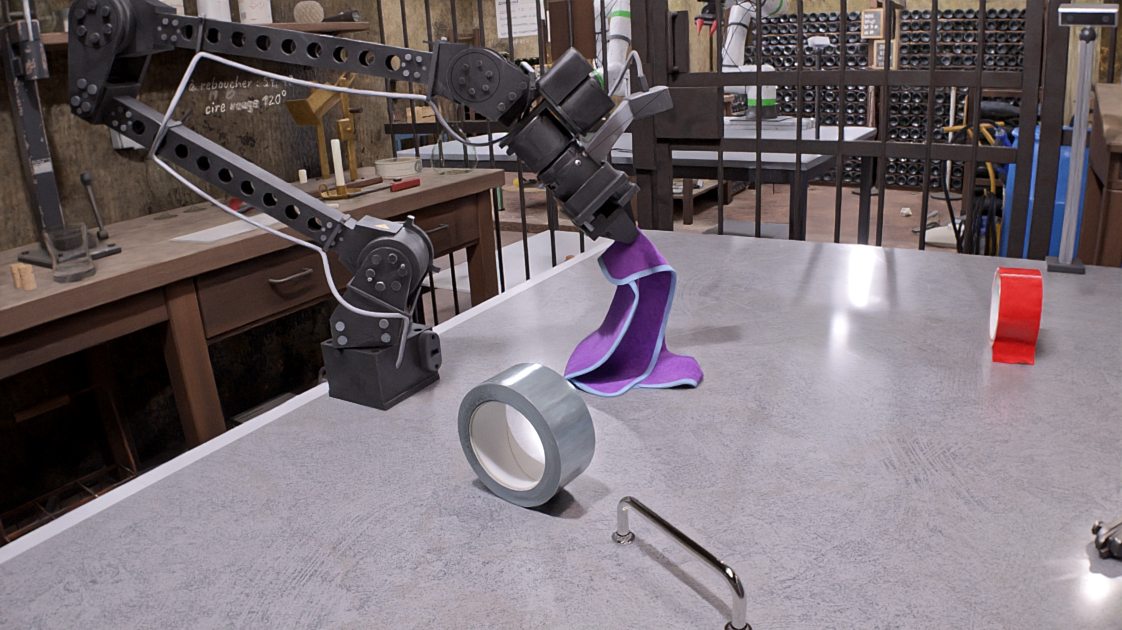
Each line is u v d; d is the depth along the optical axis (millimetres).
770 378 829
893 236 4595
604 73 2180
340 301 771
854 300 1067
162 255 1447
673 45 2040
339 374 824
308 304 1783
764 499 602
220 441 756
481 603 502
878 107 6749
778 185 6555
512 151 763
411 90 2585
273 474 682
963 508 564
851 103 6069
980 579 482
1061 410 701
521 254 4012
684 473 650
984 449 646
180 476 682
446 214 2165
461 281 3573
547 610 492
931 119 1754
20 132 1424
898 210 5337
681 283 1195
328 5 2411
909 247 4321
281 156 2339
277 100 2295
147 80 1913
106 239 1664
